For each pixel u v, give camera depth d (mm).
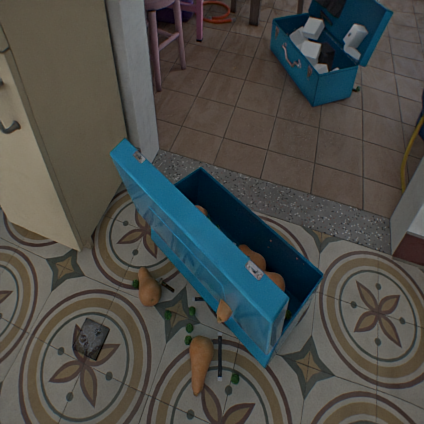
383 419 785
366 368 857
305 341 901
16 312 930
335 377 846
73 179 864
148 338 901
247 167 1278
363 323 930
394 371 851
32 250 1051
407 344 892
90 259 1037
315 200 1188
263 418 792
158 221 757
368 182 1244
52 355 866
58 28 683
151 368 857
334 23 1606
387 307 956
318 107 1503
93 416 786
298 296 961
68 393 813
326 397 818
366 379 841
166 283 994
